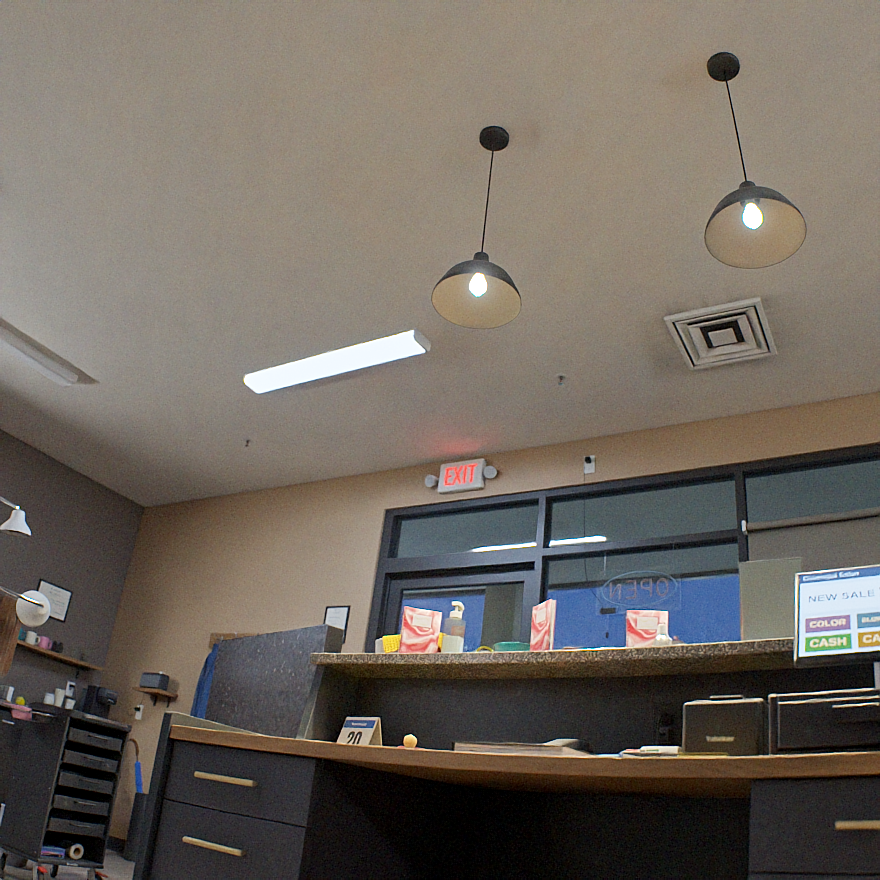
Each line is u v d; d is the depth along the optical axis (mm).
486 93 2554
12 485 5619
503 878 1734
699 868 1526
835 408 3949
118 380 4690
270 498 5926
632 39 2278
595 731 1800
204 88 2629
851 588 1340
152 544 6453
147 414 5074
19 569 5560
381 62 2478
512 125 2670
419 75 2514
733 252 2081
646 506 5880
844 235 2900
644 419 4422
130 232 3400
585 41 2312
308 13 2319
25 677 5434
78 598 5990
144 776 5297
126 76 2588
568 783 1362
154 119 2775
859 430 3823
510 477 4868
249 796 1444
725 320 3483
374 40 2399
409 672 2058
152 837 1509
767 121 2477
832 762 957
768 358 3735
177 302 3876
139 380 4662
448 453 5096
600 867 1635
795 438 4001
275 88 2613
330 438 5091
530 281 3451
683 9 2148
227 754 1521
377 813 1534
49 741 3314
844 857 901
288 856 1337
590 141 2690
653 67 2362
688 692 1729
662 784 1228
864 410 3854
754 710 1252
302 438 5137
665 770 1074
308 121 2744
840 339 3509
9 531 3529
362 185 3024
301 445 5235
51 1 2293
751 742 1229
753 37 2191
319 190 3071
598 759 1133
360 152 2865
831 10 2047
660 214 2971
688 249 3127
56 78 2600
